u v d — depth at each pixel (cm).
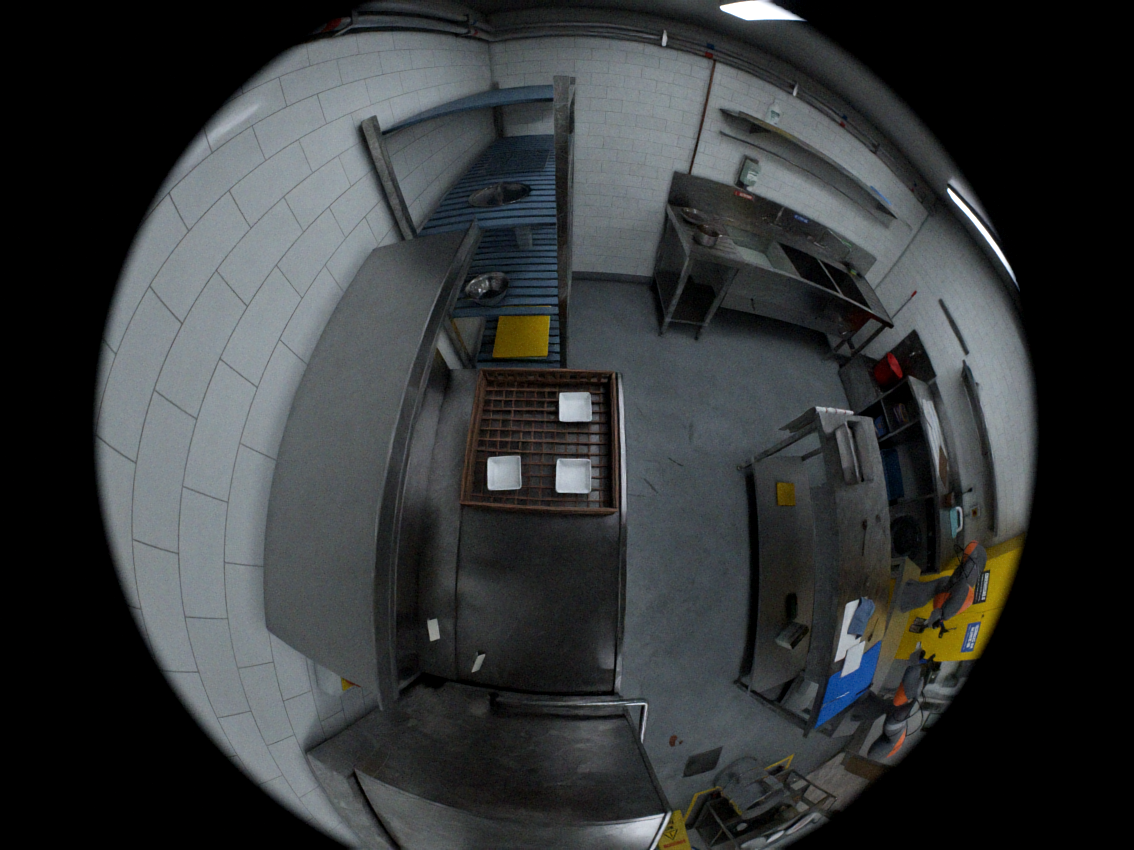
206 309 15.7
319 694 28.0
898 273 130.2
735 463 189.6
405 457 35.3
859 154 60.0
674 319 208.9
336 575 28.5
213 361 19.5
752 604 151.4
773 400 209.1
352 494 32.9
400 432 34.0
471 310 108.6
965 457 69.9
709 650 141.3
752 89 61.3
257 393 30.1
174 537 9.8
